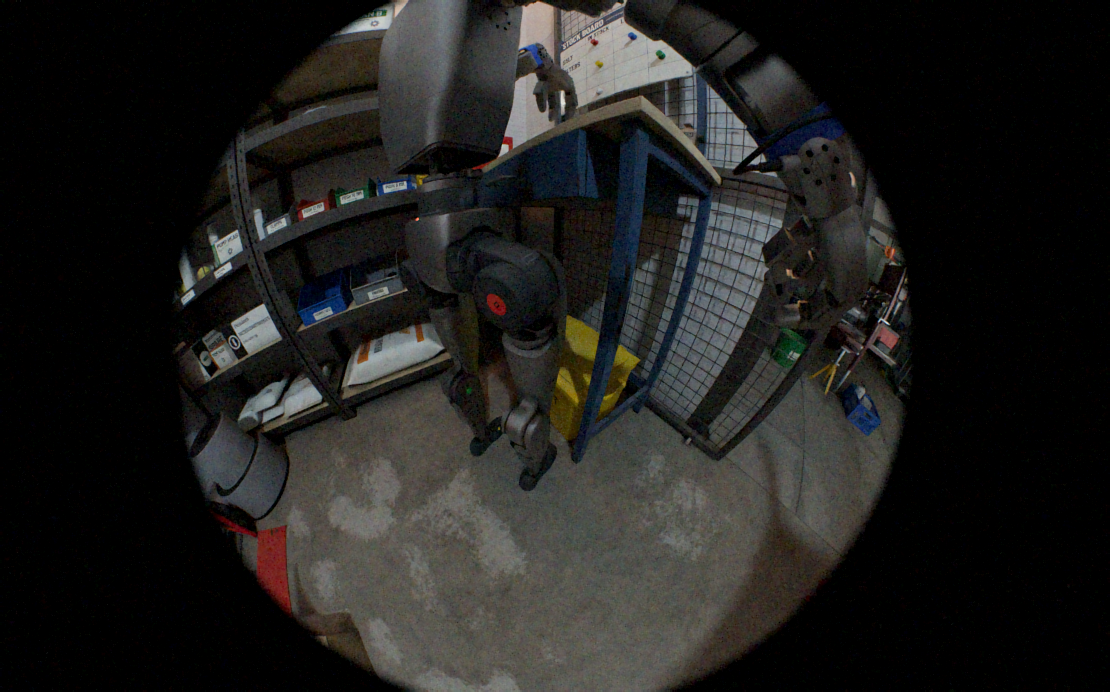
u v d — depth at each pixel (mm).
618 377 628
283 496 327
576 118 201
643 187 215
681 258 565
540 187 322
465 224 209
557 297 274
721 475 540
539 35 388
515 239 1257
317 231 563
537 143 285
